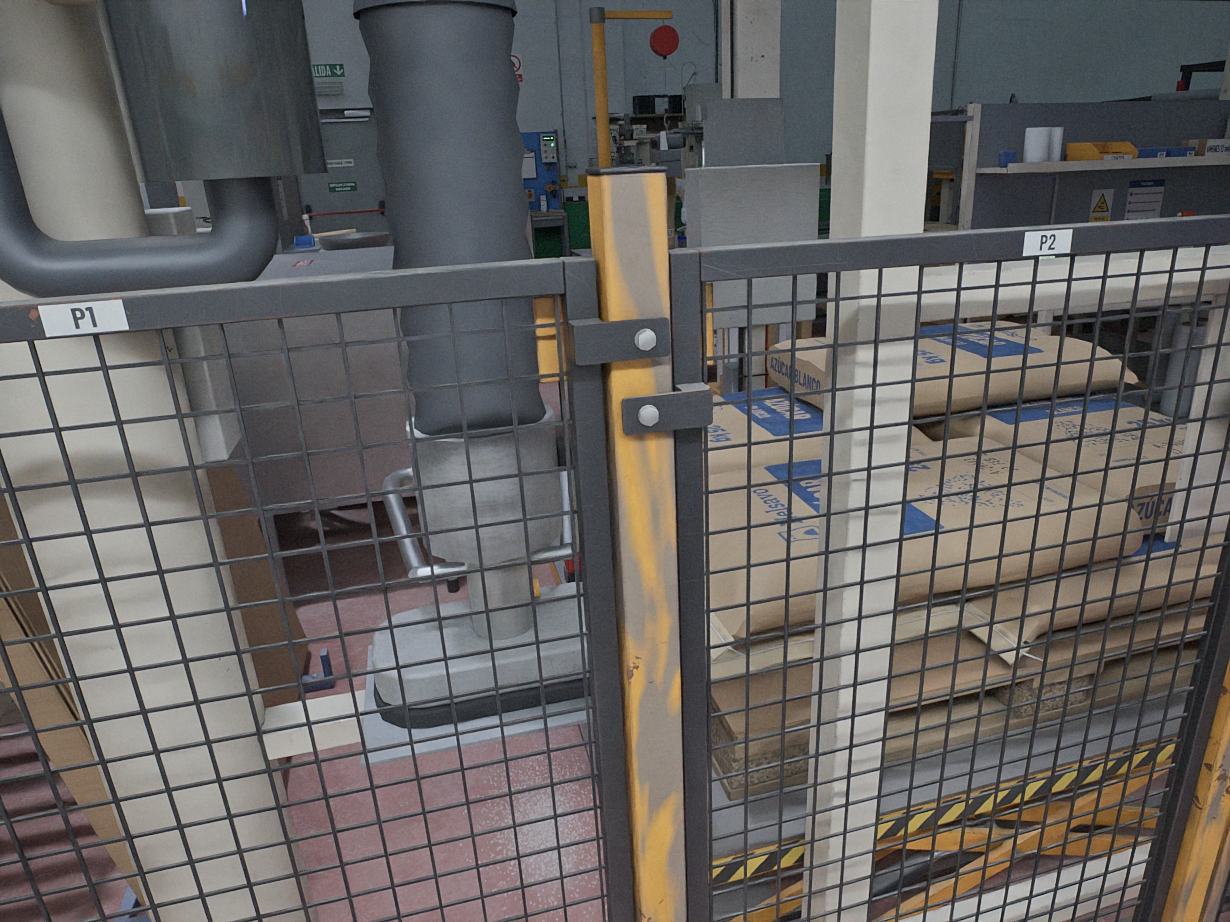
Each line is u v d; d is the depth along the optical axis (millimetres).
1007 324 2098
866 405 860
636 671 730
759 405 1915
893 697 1253
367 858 749
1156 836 1076
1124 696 1434
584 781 2022
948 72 10223
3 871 1812
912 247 679
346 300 575
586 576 700
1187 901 1104
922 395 1722
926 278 841
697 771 804
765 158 2204
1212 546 918
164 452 841
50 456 777
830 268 665
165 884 968
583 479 669
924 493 1393
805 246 653
